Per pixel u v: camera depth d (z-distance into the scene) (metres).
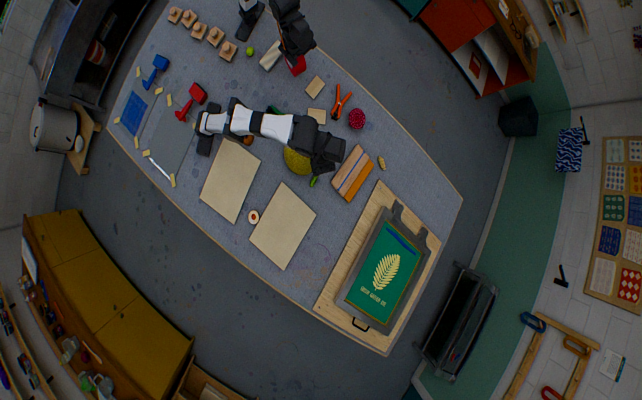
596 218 0.881
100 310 0.957
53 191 1.102
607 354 0.441
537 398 0.871
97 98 1.153
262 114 0.530
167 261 1.628
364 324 1.058
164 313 1.641
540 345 1.071
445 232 1.131
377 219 1.002
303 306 1.002
